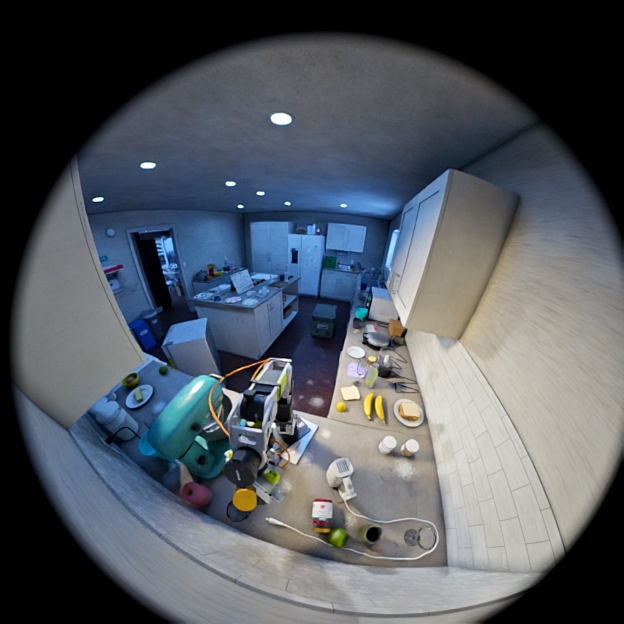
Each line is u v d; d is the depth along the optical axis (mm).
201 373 1677
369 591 173
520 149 274
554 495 170
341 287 4651
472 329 679
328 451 743
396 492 594
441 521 475
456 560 316
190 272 3324
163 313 3563
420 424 886
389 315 1866
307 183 1688
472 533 329
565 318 251
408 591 167
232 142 696
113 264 1670
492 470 380
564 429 209
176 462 552
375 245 4291
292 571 222
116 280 1778
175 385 921
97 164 382
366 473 665
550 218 257
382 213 3090
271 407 321
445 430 713
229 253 4424
